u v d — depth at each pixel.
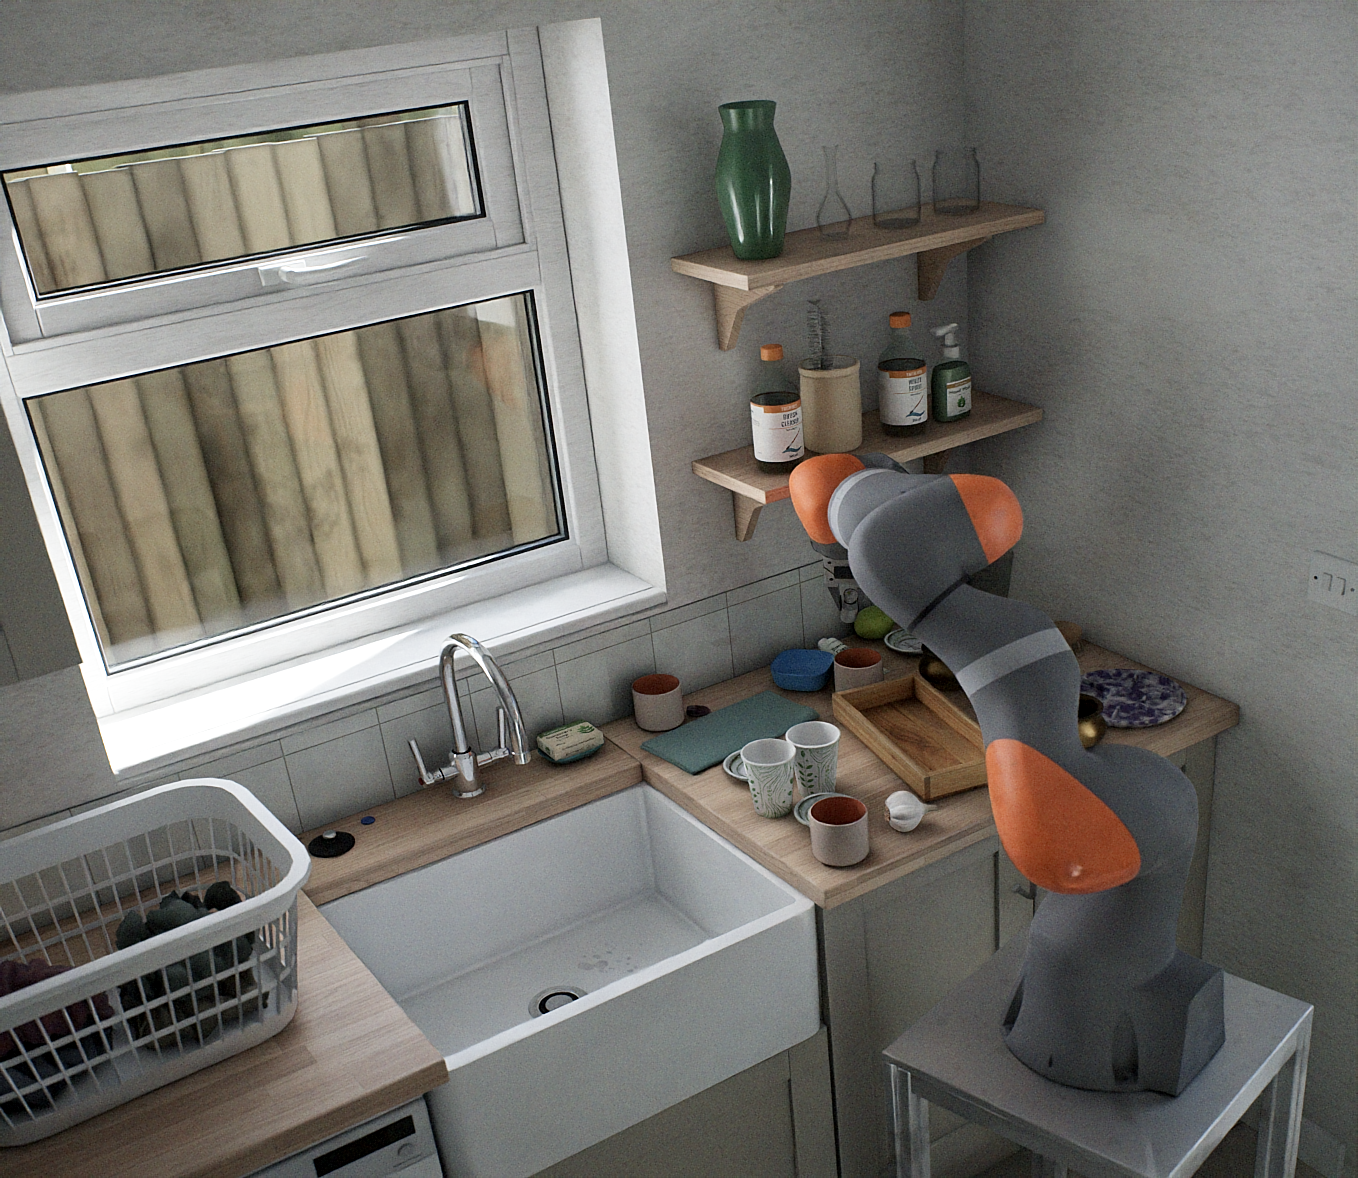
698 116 2.381
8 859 2.033
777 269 2.308
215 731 2.339
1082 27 2.380
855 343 2.693
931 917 2.424
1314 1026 2.688
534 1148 2.114
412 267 2.419
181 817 2.142
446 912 2.451
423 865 2.405
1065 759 1.840
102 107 2.108
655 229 2.410
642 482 2.606
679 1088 2.225
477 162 2.445
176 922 2.018
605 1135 2.179
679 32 2.316
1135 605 2.702
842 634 2.908
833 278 2.620
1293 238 2.201
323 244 2.363
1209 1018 1.948
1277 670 2.490
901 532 1.949
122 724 2.383
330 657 2.538
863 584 1.981
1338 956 2.588
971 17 2.559
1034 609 1.943
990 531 1.956
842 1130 2.480
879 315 2.699
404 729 2.479
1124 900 1.920
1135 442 2.576
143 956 1.801
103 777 2.249
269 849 2.029
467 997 2.448
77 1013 1.901
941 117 2.622
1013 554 2.921
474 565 2.684
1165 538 2.592
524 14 2.182
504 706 2.236
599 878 2.592
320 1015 2.041
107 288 2.221
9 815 2.195
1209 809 2.706
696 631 2.722
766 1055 2.299
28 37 1.871
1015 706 1.881
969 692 1.942
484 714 2.549
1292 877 2.613
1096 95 2.402
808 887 2.237
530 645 2.565
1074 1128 1.903
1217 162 2.263
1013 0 2.474
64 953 2.209
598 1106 2.150
